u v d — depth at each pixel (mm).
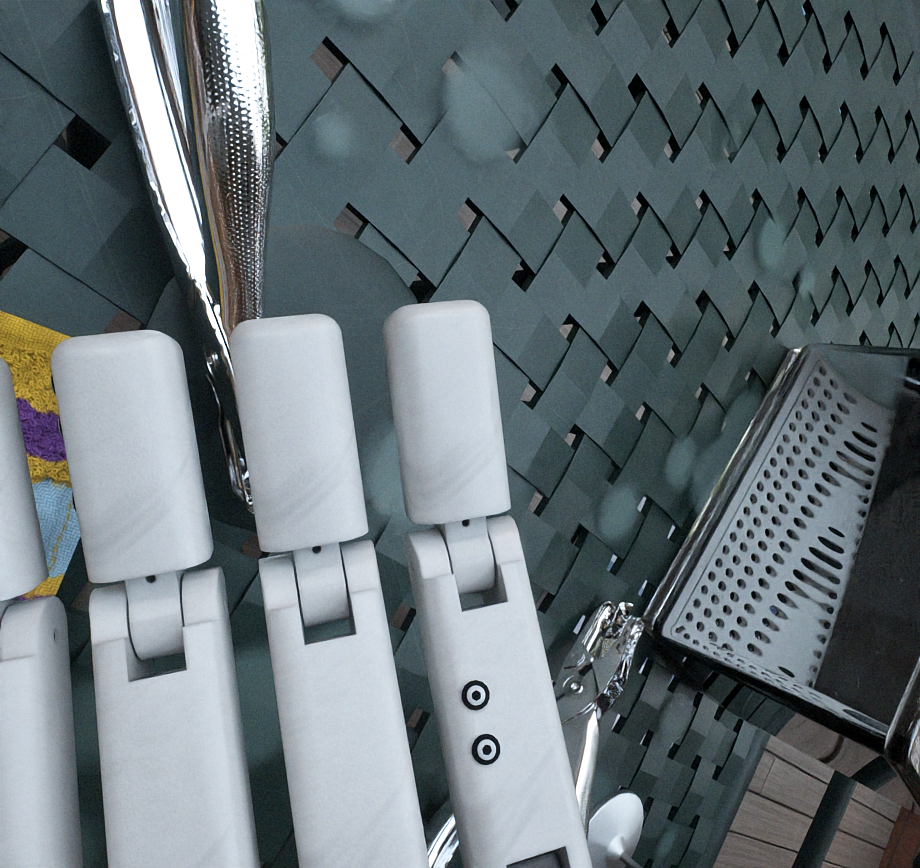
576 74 251
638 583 335
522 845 78
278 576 83
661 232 298
